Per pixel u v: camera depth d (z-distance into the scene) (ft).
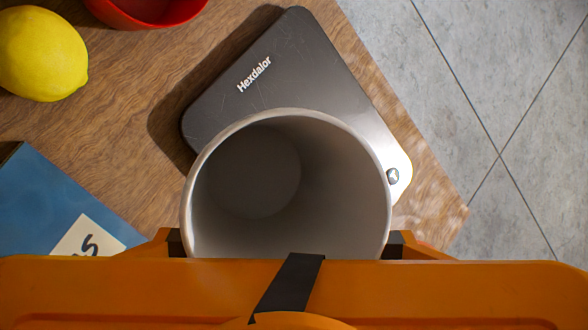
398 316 0.506
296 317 0.420
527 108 7.303
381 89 1.928
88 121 1.375
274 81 1.610
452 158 6.463
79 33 1.357
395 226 1.982
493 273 0.584
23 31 1.106
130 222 1.442
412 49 6.051
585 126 8.171
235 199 1.028
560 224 7.836
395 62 5.909
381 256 0.732
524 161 7.289
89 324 0.501
